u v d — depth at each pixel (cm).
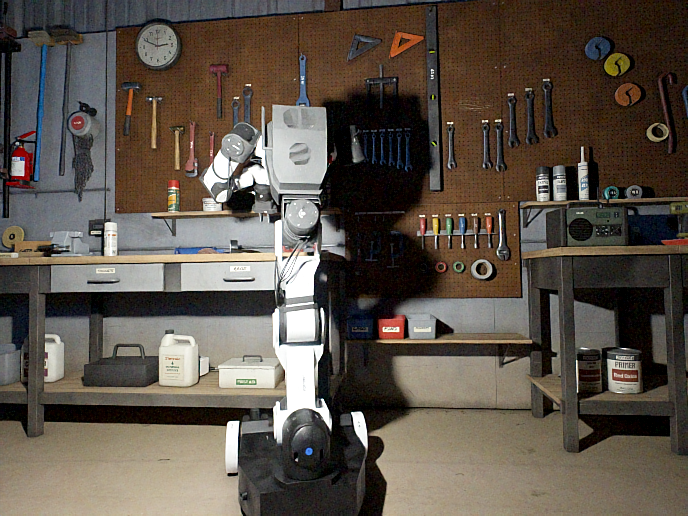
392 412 251.2
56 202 286.1
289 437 133.0
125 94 281.1
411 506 151.1
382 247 260.0
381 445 204.1
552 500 153.7
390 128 262.2
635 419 233.9
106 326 279.1
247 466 146.3
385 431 221.7
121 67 282.2
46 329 283.4
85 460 192.3
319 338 170.1
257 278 209.5
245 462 149.4
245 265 210.4
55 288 220.3
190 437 217.4
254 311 269.3
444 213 256.9
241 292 270.6
